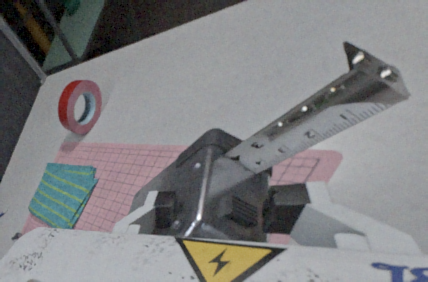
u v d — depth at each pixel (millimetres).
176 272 69
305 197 77
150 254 79
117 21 1685
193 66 437
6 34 713
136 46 559
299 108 85
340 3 306
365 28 283
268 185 112
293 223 82
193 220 99
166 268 72
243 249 65
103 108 591
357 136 267
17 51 764
